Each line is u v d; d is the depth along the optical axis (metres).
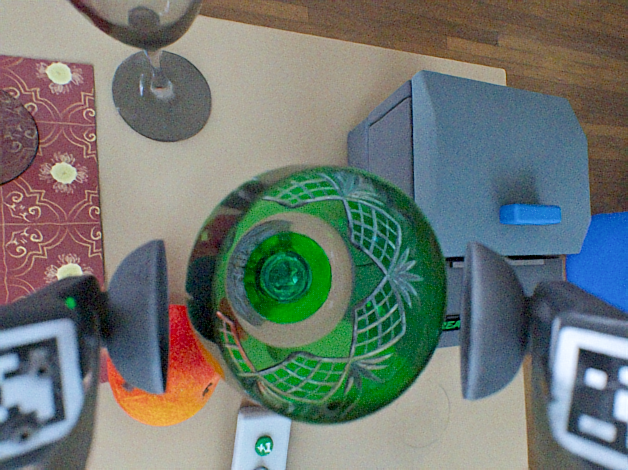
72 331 0.052
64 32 0.235
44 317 0.050
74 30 0.237
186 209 0.257
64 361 0.051
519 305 0.067
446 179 0.188
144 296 0.067
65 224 0.230
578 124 0.232
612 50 1.628
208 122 0.265
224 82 0.270
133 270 0.071
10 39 0.224
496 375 0.066
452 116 0.192
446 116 0.190
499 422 0.353
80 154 0.235
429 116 0.189
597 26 1.596
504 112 0.209
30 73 0.226
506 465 0.354
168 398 0.185
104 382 0.235
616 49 1.639
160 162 0.252
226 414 0.262
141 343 0.066
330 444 0.290
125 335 0.066
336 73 0.303
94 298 0.076
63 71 0.233
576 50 1.541
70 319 0.052
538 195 0.212
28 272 0.222
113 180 0.242
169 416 0.189
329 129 0.299
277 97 0.284
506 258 0.083
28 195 0.224
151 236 0.249
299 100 0.291
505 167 0.203
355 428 0.298
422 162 0.195
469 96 0.204
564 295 0.063
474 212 0.194
